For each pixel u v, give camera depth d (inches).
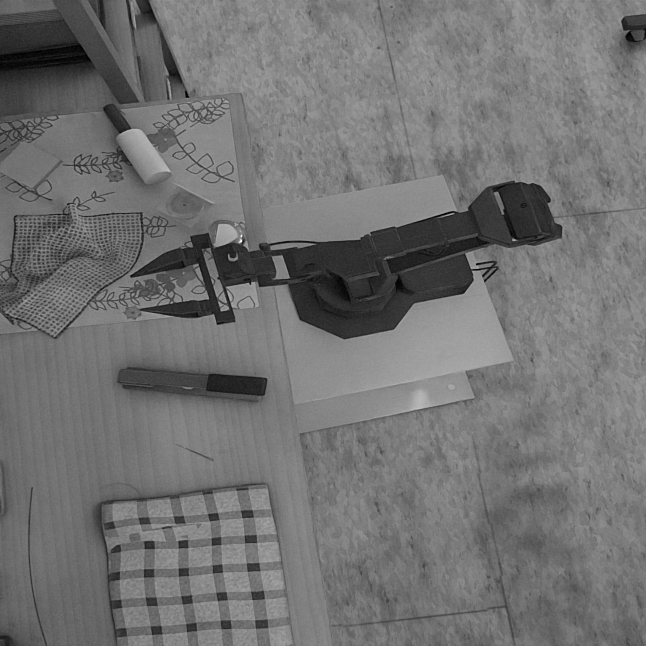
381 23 93.49
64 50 55.83
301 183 89.29
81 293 51.04
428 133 90.52
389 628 79.26
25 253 51.68
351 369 53.29
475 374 84.64
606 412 83.73
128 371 47.47
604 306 86.16
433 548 80.87
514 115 90.95
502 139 90.33
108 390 49.90
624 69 92.12
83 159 53.14
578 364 84.82
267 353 50.36
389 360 53.41
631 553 80.69
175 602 46.98
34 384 49.99
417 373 53.22
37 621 47.00
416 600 79.81
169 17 93.77
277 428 49.35
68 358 50.34
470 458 82.77
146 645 46.41
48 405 49.71
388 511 81.67
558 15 93.63
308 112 91.12
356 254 41.83
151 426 49.41
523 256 87.39
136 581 47.15
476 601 79.77
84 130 53.60
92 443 49.20
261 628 46.63
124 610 46.81
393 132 90.56
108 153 53.22
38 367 50.22
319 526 81.38
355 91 91.66
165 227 52.12
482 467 82.57
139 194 52.62
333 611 79.62
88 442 49.22
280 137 90.48
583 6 93.86
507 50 92.69
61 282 50.02
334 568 80.50
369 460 82.77
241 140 53.44
